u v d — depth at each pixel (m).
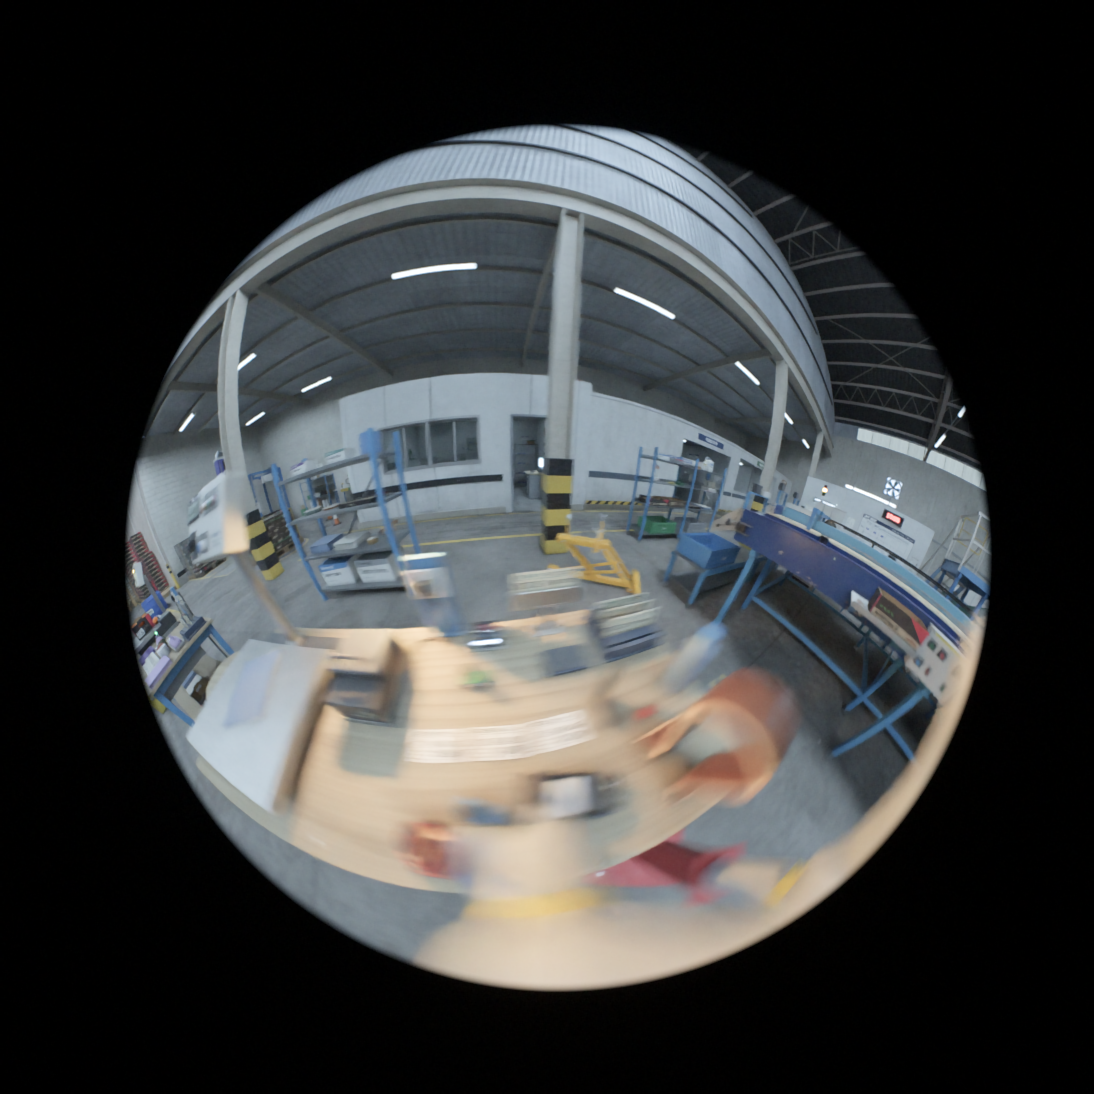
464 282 1.560
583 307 2.643
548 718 0.333
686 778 0.172
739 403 5.516
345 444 2.377
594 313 2.832
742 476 8.315
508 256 1.117
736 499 6.055
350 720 0.217
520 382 2.930
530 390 3.057
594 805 0.166
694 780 0.156
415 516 3.575
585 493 4.496
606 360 5.273
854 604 0.298
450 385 2.610
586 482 4.367
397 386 2.266
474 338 3.724
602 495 4.626
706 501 6.889
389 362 3.628
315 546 1.142
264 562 1.173
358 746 0.185
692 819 0.126
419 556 0.391
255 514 0.965
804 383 2.018
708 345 2.922
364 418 2.310
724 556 1.517
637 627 0.509
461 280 1.495
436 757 0.227
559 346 1.458
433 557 0.393
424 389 2.488
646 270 1.252
